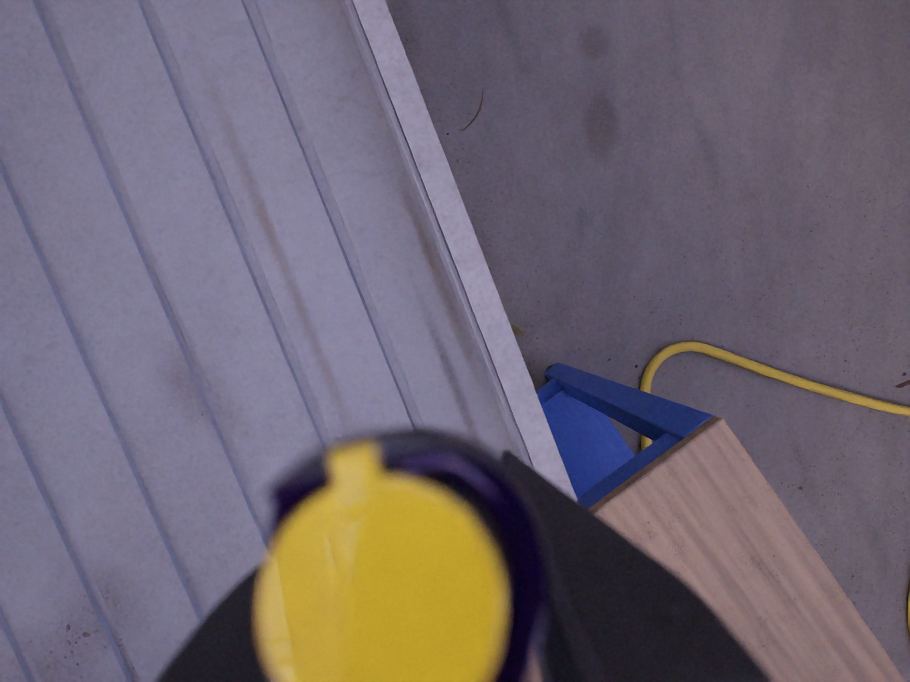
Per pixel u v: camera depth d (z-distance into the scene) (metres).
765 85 1.132
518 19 1.104
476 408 0.384
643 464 0.523
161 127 0.364
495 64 1.108
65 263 0.366
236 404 0.377
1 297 0.366
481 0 1.099
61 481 0.375
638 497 0.500
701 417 0.526
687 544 0.504
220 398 0.376
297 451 0.380
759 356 1.165
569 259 1.137
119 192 0.369
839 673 0.518
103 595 0.380
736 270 1.152
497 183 1.122
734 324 1.159
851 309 1.168
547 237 1.132
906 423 1.187
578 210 1.132
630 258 1.142
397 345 0.379
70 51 0.359
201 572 0.382
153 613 0.383
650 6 1.114
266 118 0.366
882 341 1.175
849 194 1.153
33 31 0.357
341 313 0.376
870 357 1.175
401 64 0.324
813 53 1.133
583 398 0.882
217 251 0.370
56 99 0.360
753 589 0.509
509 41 1.106
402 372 0.383
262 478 0.380
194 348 0.373
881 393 1.181
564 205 1.130
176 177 0.366
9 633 0.381
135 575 0.381
